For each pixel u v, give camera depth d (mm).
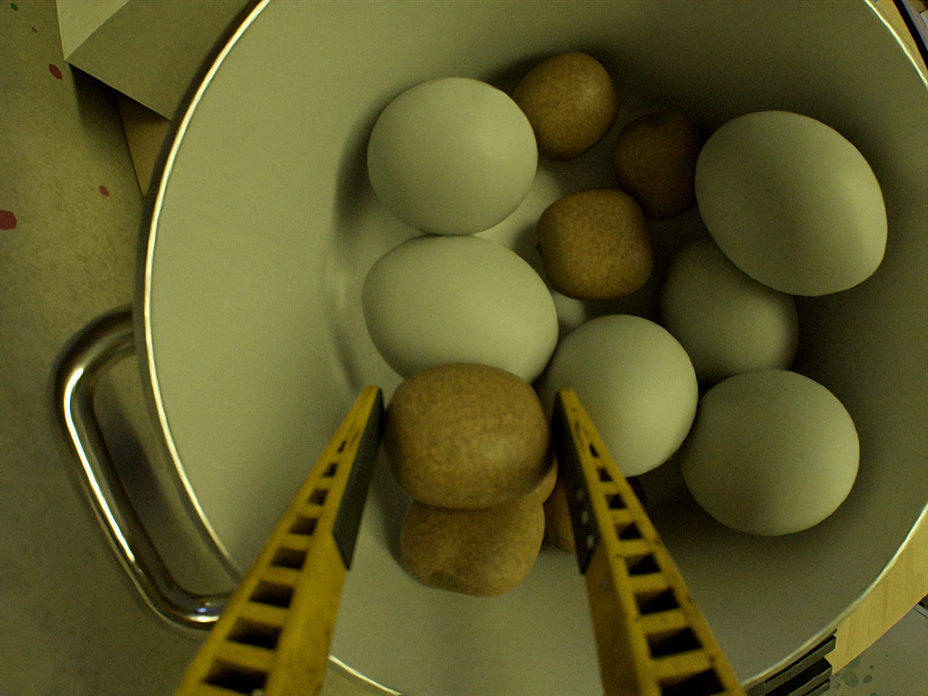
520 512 124
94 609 78
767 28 90
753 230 104
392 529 150
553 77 135
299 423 136
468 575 112
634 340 131
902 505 85
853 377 125
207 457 82
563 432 108
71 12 93
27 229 102
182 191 71
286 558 71
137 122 180
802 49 87
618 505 84
